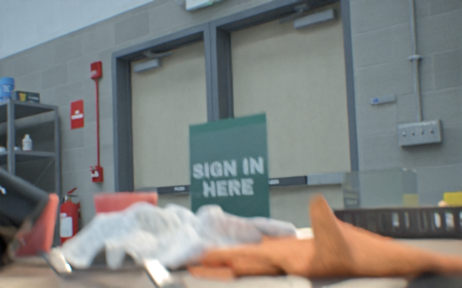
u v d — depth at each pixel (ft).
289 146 11.528
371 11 9.950
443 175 9.053
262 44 12.058
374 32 9.899
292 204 11.432
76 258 2.275
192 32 12.703
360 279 1.537
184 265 1.910
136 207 2.367
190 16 12.760
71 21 16.240
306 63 11.341
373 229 4.109
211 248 1.931
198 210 4.129
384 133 9.715
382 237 3.428
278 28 11.808
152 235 2.389
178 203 13.475
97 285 1.593
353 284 1.440
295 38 11.530
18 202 2.079
